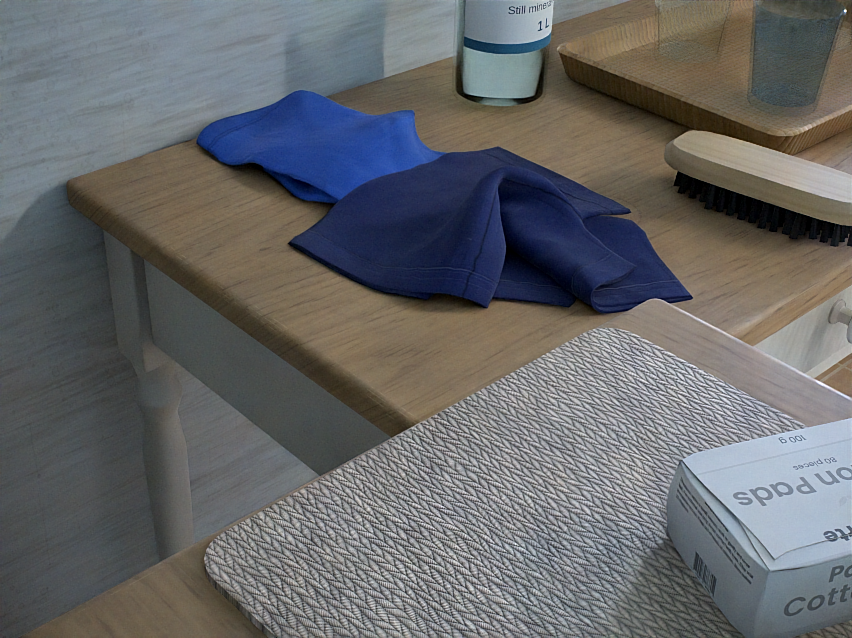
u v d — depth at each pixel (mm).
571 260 814
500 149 992
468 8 1020
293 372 843
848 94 1101
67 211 973
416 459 479
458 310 800
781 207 894
